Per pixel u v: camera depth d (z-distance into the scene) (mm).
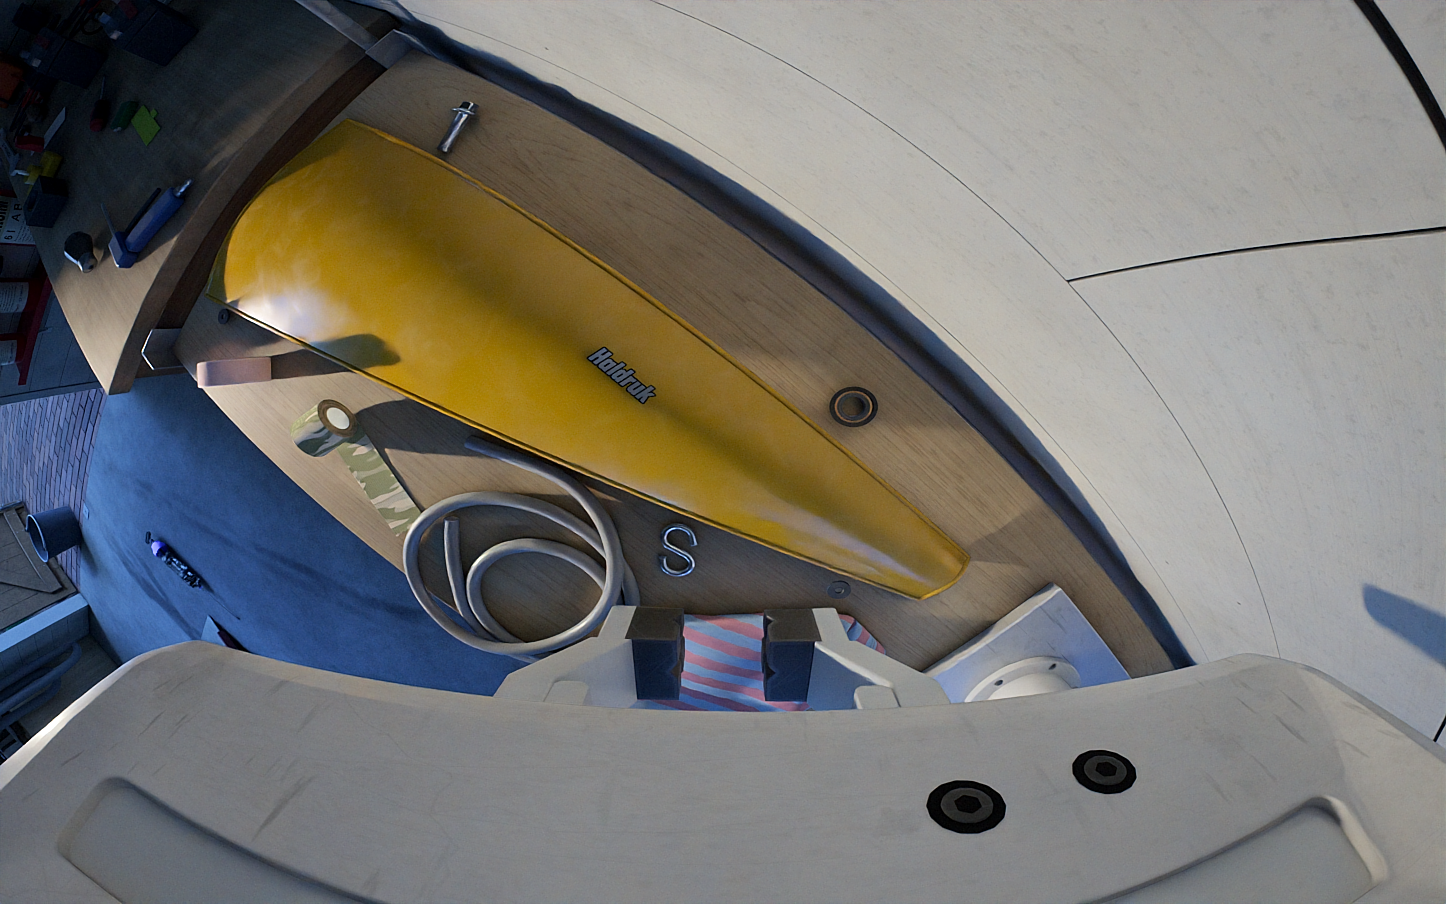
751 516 356
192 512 1375
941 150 134
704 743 54
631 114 278
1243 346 99
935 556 380
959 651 425
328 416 370
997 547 401
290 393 379
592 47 193
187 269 357
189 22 181
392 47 261
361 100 295
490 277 296
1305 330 71
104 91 201
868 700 72
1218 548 209
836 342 358
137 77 205
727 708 442
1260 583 184
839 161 188
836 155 184
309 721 50
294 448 395
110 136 234
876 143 155
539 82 301
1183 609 341
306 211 291
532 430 336
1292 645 178
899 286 285
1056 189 112
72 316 311
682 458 333
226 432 1280
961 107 105
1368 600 94
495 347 307
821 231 288
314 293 309
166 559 1379
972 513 393
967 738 52
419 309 301
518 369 312
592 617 404
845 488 350
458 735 52
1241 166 52
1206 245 83
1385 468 66
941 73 95
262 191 299
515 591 426
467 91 299
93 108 195
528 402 323
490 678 1495
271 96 252
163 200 262
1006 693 401
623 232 339
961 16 67
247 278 321
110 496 1383
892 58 100
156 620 1564
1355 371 62
